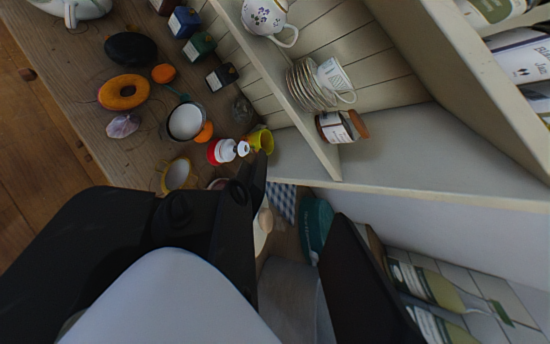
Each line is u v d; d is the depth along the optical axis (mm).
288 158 446
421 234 469
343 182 300
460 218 397
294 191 568
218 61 651
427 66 250
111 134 277
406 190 237
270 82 311
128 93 351
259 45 351
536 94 175
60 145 690
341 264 57
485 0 170
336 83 275
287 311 276
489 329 354
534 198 169
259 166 67
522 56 164
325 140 330
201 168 381
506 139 183
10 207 544
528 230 335
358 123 286
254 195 52
